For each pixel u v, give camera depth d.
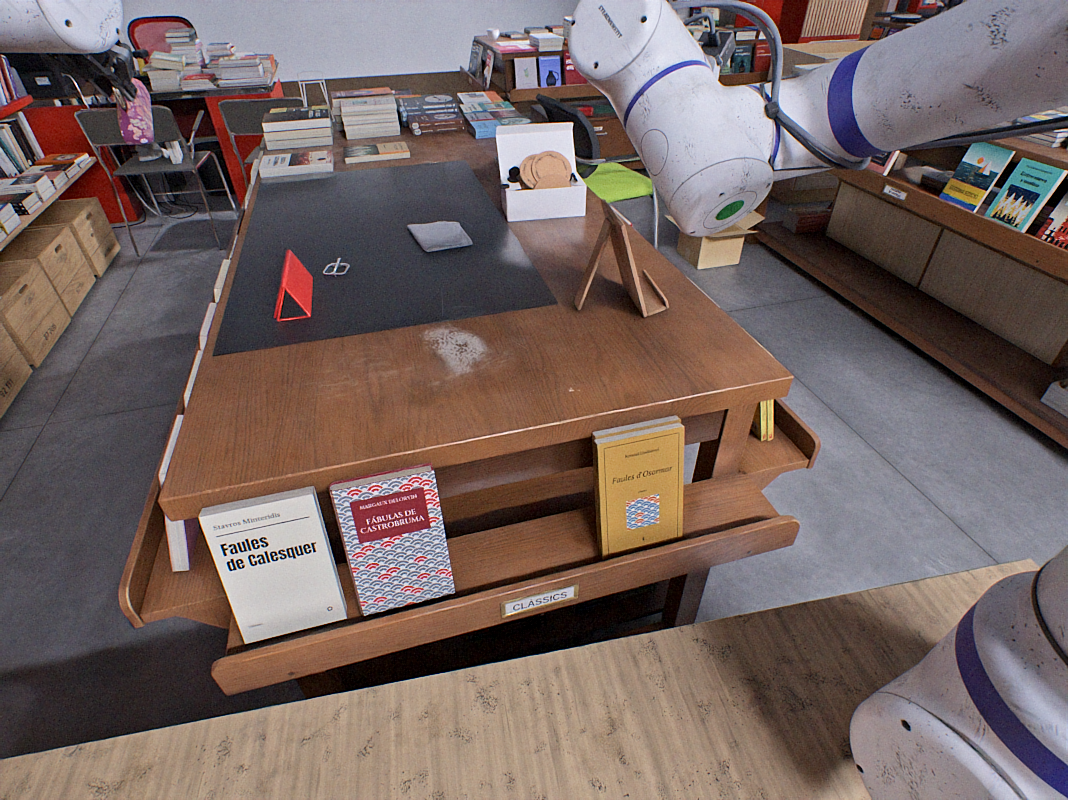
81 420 2.232
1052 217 1.804
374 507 0.795
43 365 2.530
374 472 0.804
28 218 2.661
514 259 1.274
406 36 5.229
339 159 1.893
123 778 0.634
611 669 0.723
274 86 3.743
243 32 4.894
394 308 1.108
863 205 2.948
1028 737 0.365
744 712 0.681
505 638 1.382
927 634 0.755
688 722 0.673
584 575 0.864
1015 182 1.900
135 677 1.444
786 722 0.672
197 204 4.091
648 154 0.584
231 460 0.790
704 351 0.986
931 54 0.462
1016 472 1.961
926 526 1.786
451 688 0.707
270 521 0.767
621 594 1.446
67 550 1.751
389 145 1.953
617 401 0.882
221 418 0.861
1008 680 0.375
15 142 3.092
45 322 2.601
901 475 1.956
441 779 0.630
